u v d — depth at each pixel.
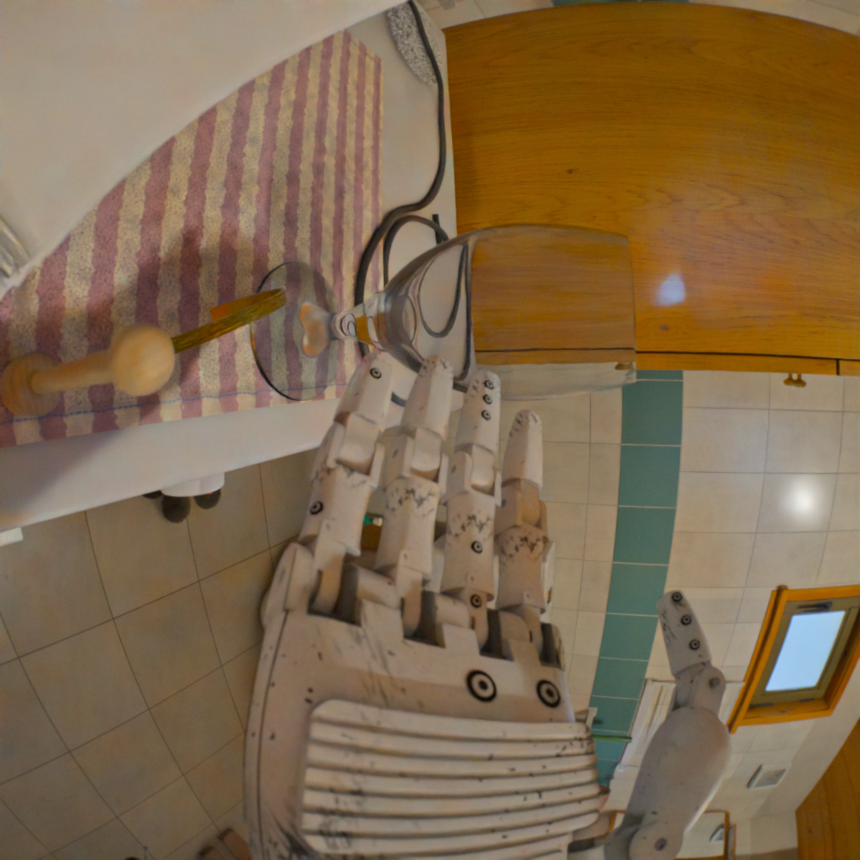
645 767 0.084
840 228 0.312
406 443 0.124
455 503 0.128
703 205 0.390
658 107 0.387
